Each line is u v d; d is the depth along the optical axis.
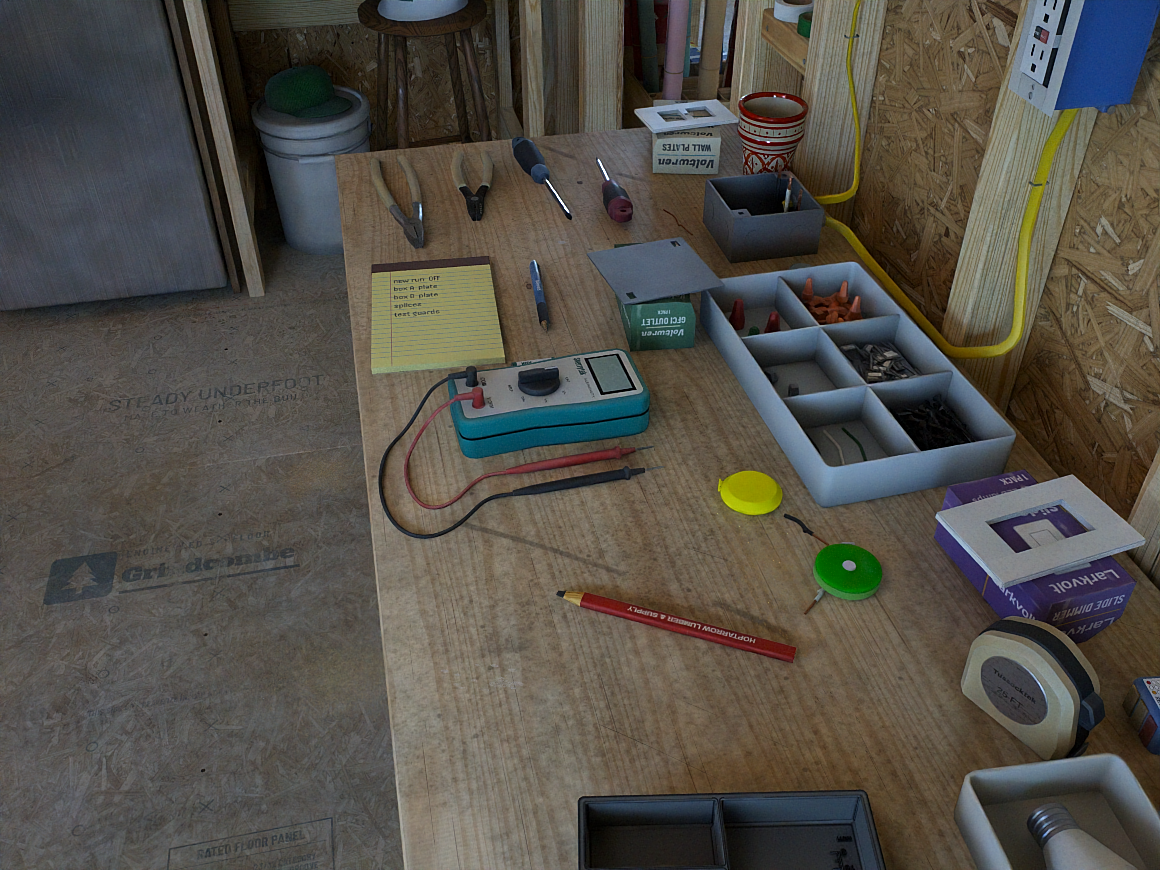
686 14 2.608
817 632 0.763
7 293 2.622
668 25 2.634
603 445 0.929
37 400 2.432
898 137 1.269
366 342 1.056
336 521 2.116
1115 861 0.571
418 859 0.627
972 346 1.054
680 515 0.859
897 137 1.271
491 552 0.826
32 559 2.034
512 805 0.655
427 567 0.814
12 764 1.679
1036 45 0.841
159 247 2.635
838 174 1.372
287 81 2.736
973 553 0.742
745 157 1.259
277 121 2.747
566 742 0.690
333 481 2.211
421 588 0.797
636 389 0.925
